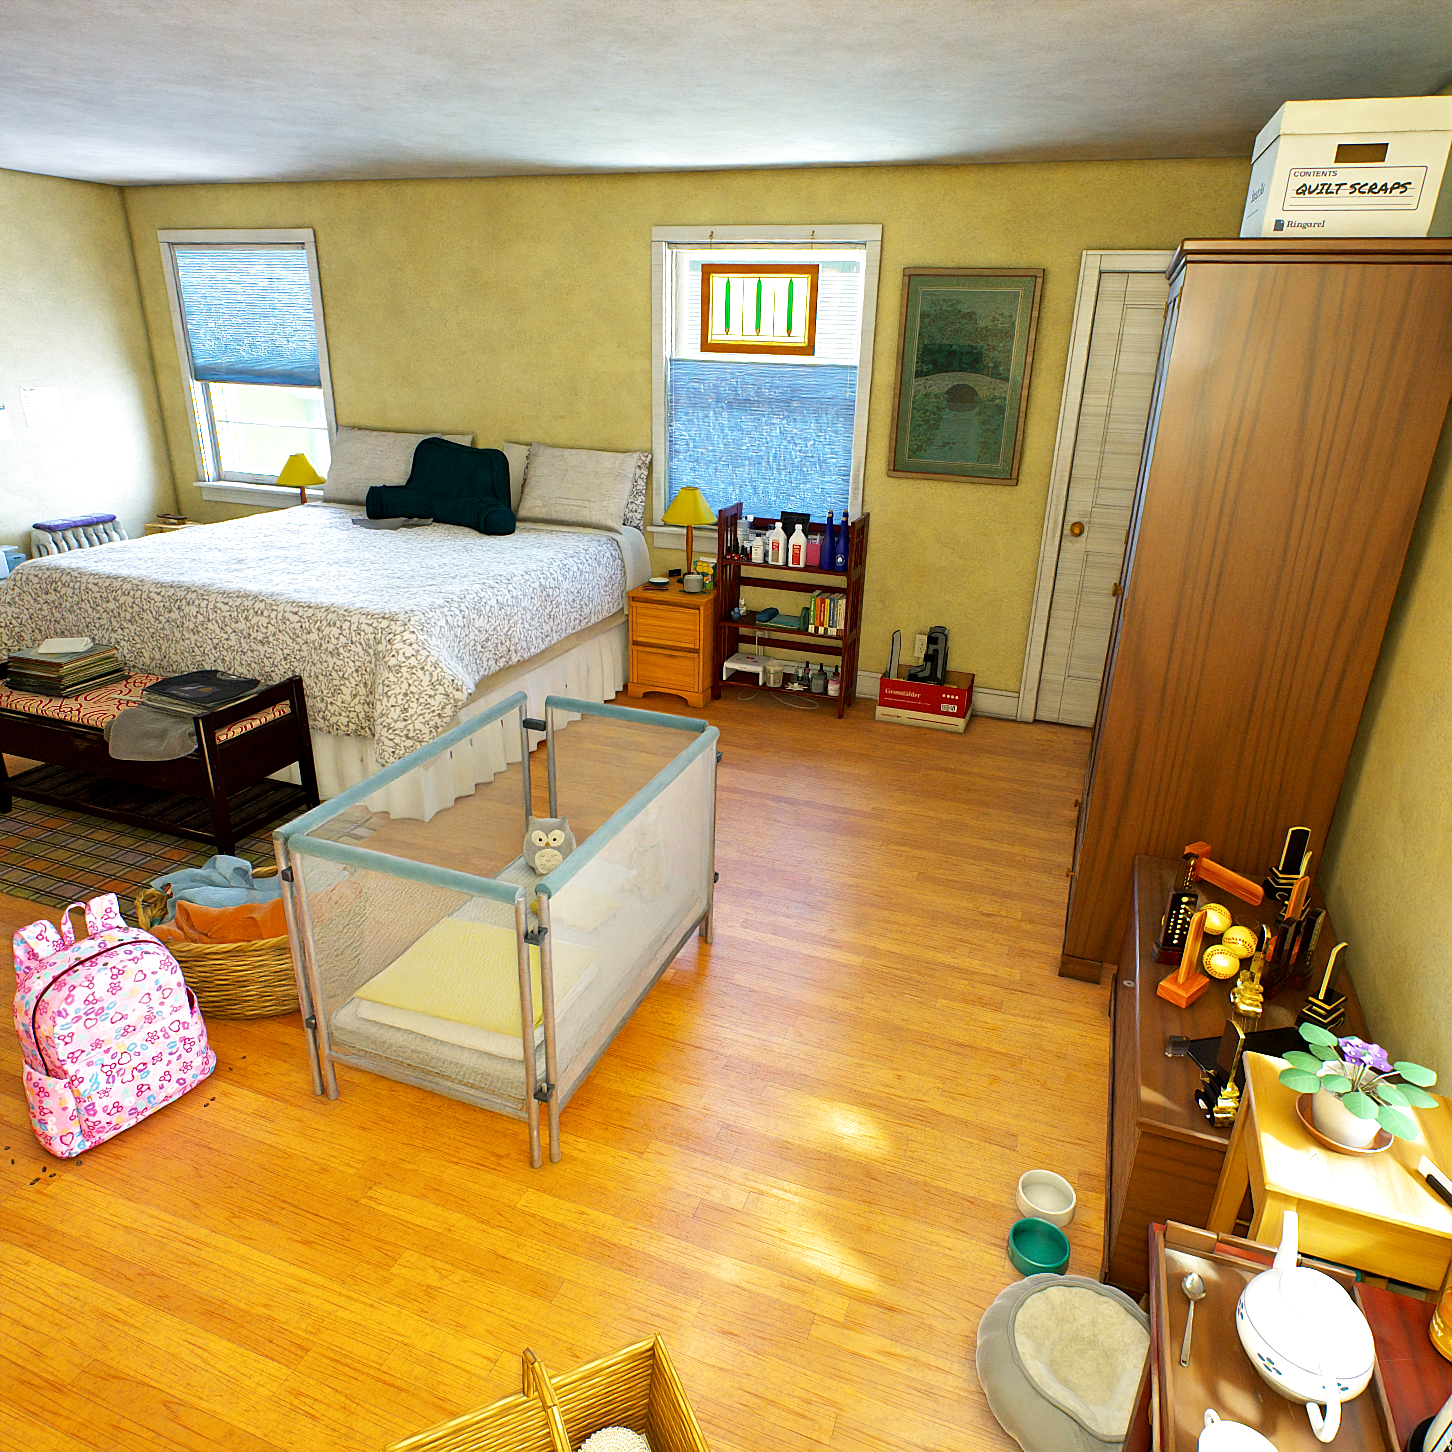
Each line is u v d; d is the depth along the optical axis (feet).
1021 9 7.241
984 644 15.993
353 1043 7.744
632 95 10.267
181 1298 6.277
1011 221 13.845
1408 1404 3.858
